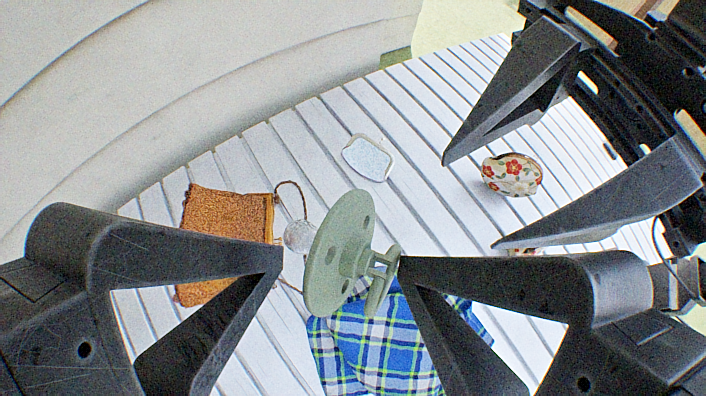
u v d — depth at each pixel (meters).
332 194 0.370
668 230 0.060
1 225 0.174
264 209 0.345
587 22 2.931
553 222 0.063
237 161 0.379
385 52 1.714
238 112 0.413
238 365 0.266
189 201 0.342
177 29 0.231
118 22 0.173
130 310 0.270
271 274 0.084
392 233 0.355
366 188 0.379
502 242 0.070
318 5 0.324
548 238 0.065
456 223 0.369
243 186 0.363
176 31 0.232
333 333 0.267
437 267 0.065
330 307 0.081
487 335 0.302
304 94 0.478
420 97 0.465
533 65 0.073
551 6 0.085
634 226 0.404
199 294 0.293
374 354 0.261
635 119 0.076
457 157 0.094
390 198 0.376
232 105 0.393
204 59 0.288
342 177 0.396
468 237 0.374
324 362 0.267
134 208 0.330
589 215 0.056
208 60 0.293
